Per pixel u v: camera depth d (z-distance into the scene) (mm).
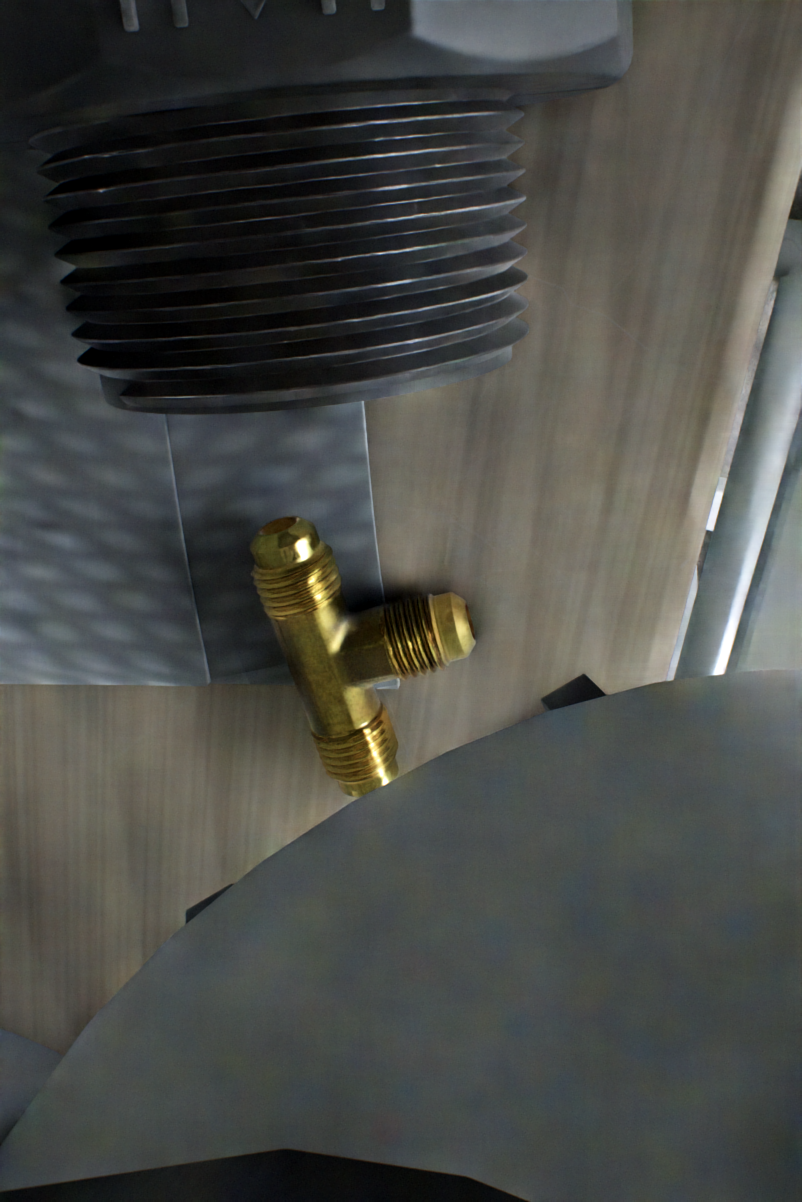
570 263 131
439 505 146
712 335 131
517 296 102
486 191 92
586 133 125
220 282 85
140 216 83
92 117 80
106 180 85
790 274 220
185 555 154
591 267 130
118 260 88
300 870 54
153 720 170
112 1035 52
